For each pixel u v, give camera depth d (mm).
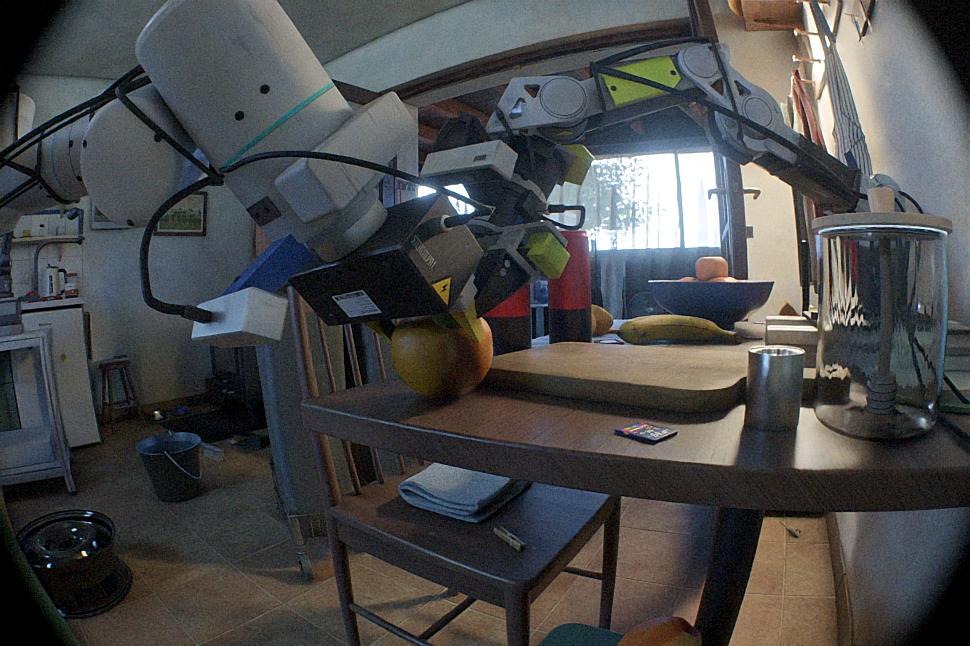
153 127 226
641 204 4980
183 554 1227
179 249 3100
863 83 769
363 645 937
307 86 247
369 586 1204
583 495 828
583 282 611
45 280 1975
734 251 1088
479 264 367
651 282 793
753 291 682
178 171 254
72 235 2288
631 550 1347
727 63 381
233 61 213
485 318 562
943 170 438
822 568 1002
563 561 700
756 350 277
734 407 314
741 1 1262
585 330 618
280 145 247
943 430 187
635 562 1274
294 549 1378
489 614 1082
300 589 1153
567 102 403
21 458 1282
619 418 315
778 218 1734
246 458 2204
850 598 740
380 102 274
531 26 2221
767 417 255
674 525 1466
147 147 234
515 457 280
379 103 274
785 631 801
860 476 174
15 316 1345
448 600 1150
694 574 1154
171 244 3034
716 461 222
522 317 553
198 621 908
